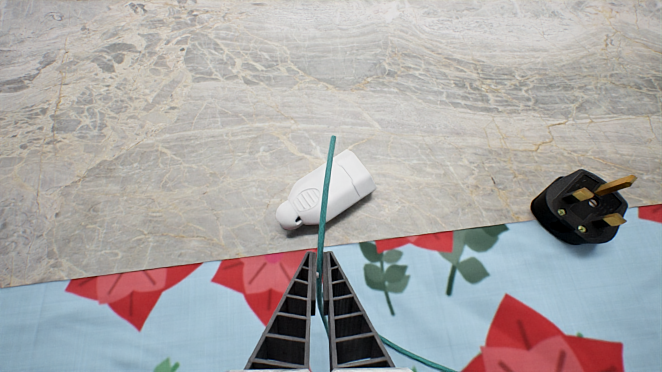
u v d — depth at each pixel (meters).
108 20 0.297
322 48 0.268
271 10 0.287
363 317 0.105
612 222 0.171
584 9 0.263
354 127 0.239
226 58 0.271
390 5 0.279
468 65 0.251
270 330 0.098
